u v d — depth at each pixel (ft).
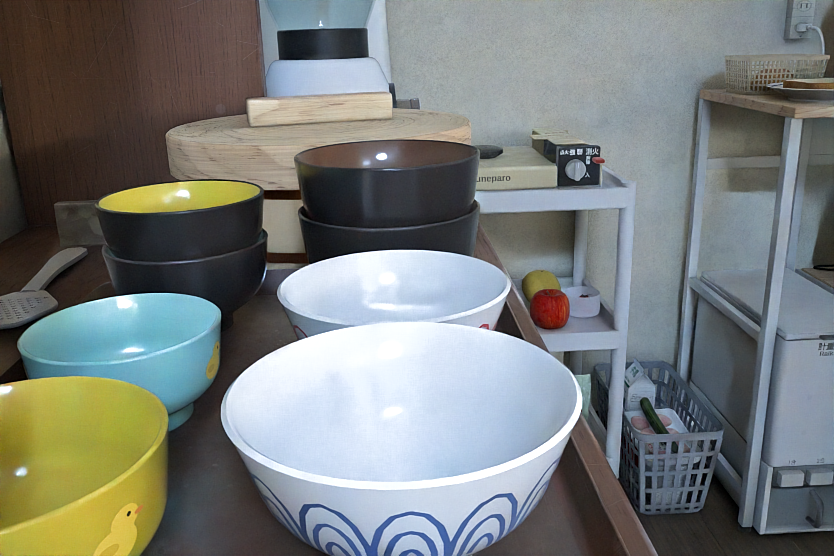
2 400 0.937
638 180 5.999
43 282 1.876
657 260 6.209
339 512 0.686
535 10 5.573
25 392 0.946
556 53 5.673
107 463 0.959
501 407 0.956
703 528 5.347
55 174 2.486
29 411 0.951
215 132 1.970
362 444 0.978
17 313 1.646
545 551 0.884
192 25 2.370
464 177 1.477
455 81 5.696
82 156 2.473
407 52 5.616
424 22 5.558
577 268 6.048
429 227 1.442
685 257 6.214
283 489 0.705
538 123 5.823
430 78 5.680
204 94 2.434
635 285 6.265
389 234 1.428
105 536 0.731
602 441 5.674
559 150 4.821
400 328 1.014
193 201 1.668
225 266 1.436
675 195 6.051
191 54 2.396
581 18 5.607
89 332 1.283
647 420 5.748
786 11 5.662
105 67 2.394
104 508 0.721
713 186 6.045
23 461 0.955
